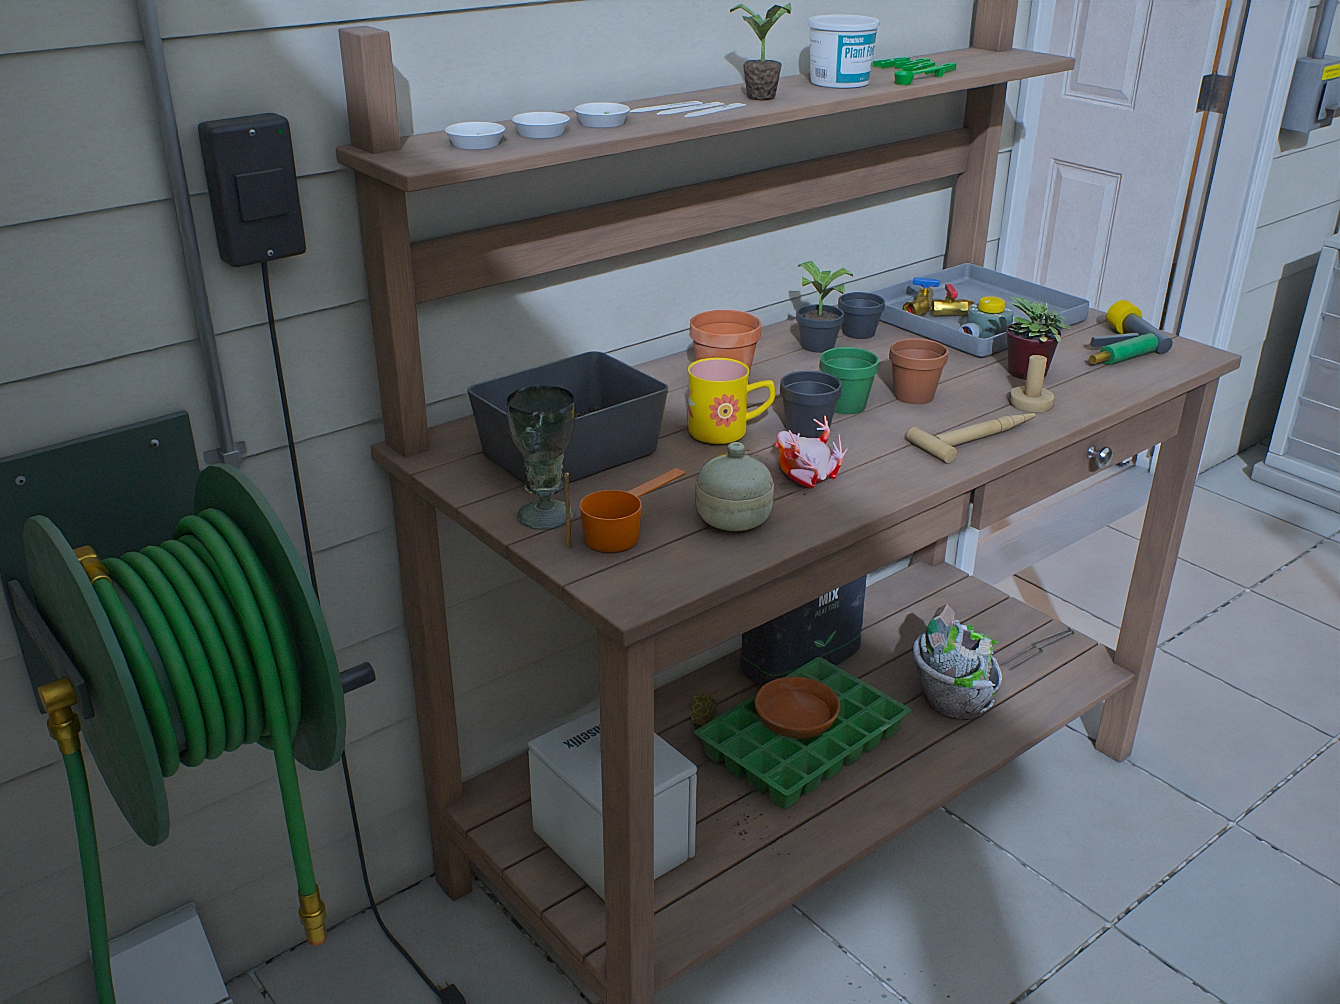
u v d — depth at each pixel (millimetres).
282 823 1993
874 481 1717
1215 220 3229
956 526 1811
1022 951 2105
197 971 1901
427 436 1782
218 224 1538
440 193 1742
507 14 1703
